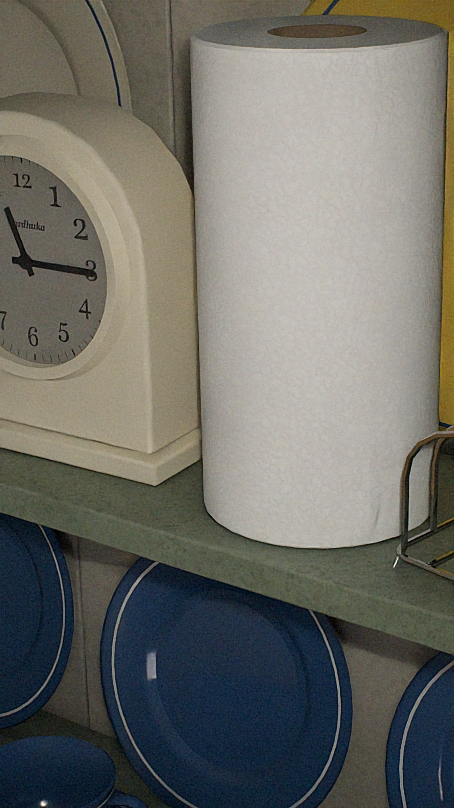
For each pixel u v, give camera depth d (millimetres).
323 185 663
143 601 1058
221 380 719
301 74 647
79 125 773
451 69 815
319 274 676
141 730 1069
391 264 683
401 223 679
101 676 1080
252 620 1017
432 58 668
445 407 839
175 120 944
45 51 974
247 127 664
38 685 1120
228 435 724
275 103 654
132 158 776
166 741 1060
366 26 705
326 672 977
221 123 673
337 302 681
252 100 659
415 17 812
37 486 798
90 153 761
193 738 1055
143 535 754
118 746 1135
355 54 645
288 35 712
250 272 686
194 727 1053
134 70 951
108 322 777
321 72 646
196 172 704
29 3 968
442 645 667
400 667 968
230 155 674
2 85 1000
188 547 739
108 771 991
